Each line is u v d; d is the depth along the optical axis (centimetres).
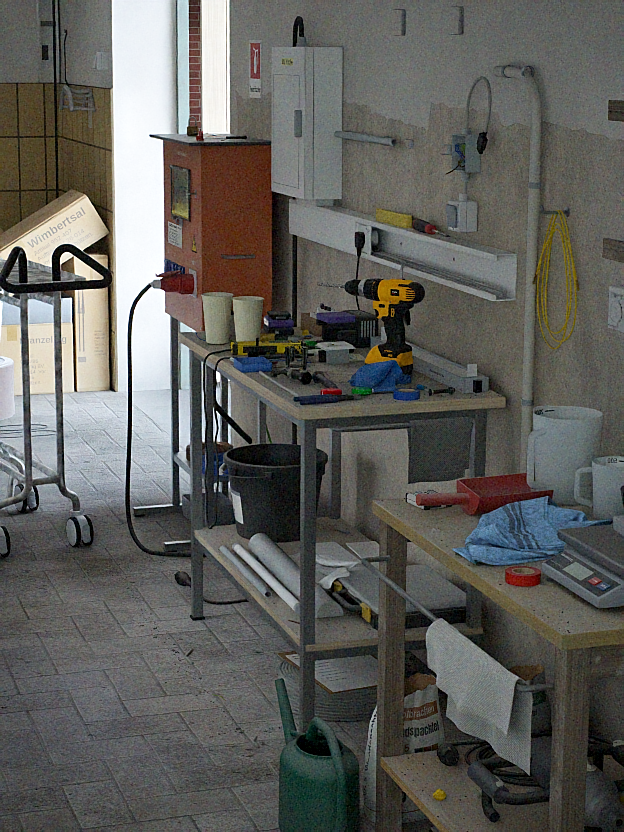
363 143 510.9
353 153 519.7
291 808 376.3
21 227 867.3
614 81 364.1
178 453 638.0
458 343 451.4
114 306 862.9
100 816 390.3
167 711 452.3
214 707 455.3
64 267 884.5
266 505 502.2
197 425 513.0
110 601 541.9
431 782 360.4
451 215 436.0
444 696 464.0
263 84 604.1
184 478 697.6
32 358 860.0
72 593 549.6
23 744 430.3
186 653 493.5
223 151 572.1
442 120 453.0
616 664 288.3
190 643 504.2
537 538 328.9
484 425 422.8
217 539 508.9
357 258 521.6
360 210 516.7
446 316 458.1
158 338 873.0
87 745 430.0
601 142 370.7
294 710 451.4
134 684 471.4
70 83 947.0
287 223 586.2
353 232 504.7
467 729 314.4
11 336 854.8
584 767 290.1
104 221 873.3
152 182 856.7
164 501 661.9
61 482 585.2
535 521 340.2
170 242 617.4
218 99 855.7
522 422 408.8
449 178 450.8
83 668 483.3
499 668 295.7
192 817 390.1
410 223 471.2
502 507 342.4
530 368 405.5
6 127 971.1
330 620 437.7
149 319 869.7
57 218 851.8
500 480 362.6
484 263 431.7
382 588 367.4
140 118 848.7
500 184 420.9
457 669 309.5
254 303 479.5
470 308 442.6
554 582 310.5
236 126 639.5
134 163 852.1
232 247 579.4
